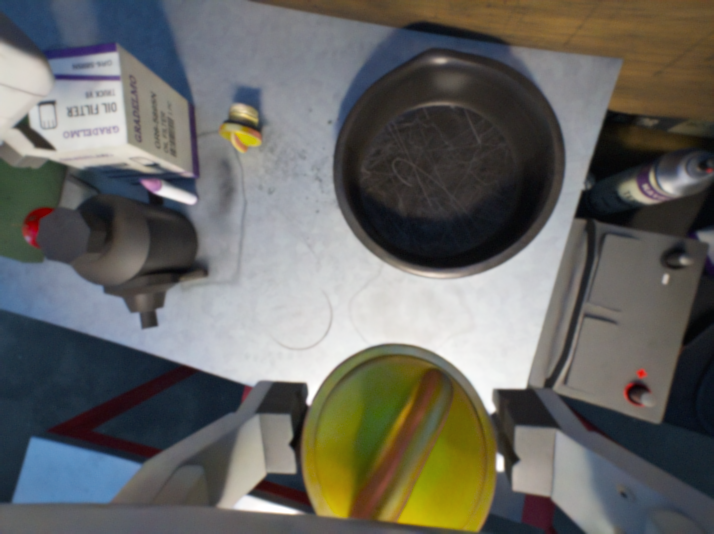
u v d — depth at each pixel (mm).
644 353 469
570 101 391
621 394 472
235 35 448
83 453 472
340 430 84
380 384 88
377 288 419
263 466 85
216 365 447
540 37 379
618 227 475
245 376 441
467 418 87
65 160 361
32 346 1520
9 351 1534
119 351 1465
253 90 444
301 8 431
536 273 393
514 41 393
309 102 434
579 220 482
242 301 443
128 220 352
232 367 444
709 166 441
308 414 86
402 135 411
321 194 430
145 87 362
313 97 433
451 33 404
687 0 313
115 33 472
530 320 394
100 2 475
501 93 353
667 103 440
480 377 401
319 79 432
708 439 1161
